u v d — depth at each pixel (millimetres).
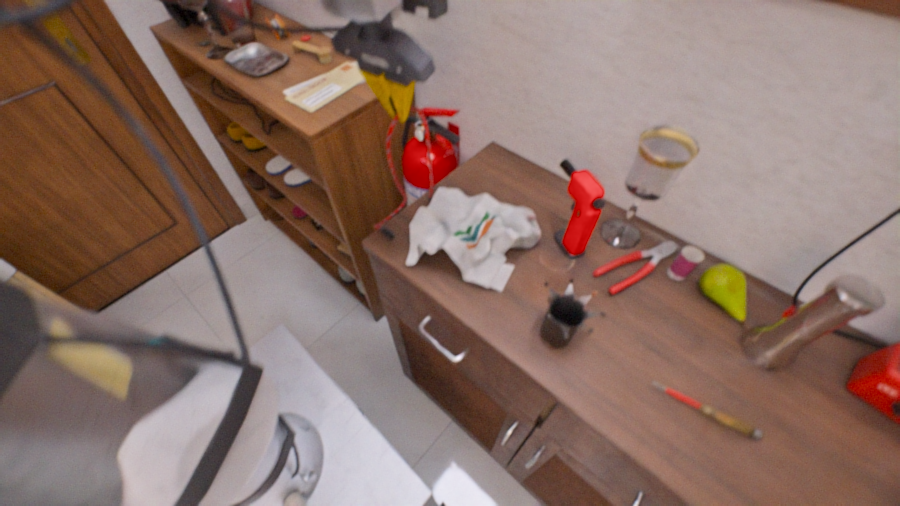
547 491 986
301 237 1761
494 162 885
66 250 1419
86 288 1542
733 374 582
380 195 1128
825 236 573
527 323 642
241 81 977
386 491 587
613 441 532
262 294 1655
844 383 569
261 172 1372
